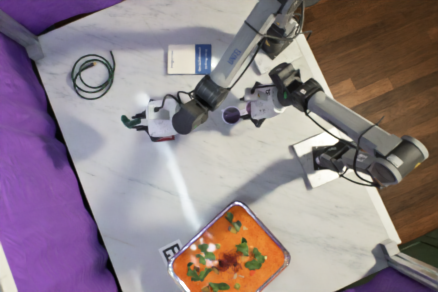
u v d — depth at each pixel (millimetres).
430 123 1900
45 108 1068
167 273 1024
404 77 1926
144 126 915
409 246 1676
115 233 1036
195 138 1065
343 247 1032
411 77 1926
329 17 1962
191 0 1111
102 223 1039
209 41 1097
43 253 735
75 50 1094
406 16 1963
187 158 1059
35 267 696
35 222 752
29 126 924
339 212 1042
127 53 1093
